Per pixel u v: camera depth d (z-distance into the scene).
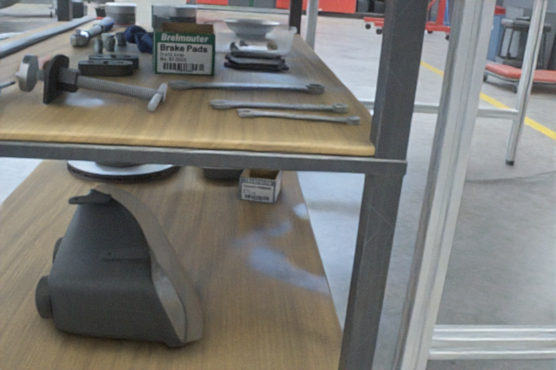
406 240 1.504
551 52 4.961
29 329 0.838
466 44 0.597
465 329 0.750
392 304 1.204
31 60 0.704
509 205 1.794
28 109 0.673
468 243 1.510
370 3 9.171
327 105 0.765
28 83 0.707
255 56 1.110
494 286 1.301
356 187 1.853
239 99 0.794
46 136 0.593
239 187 1.365
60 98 0.734
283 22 7.422
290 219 1.287
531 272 1.375
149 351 0.815
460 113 0.631
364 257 0.662
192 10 1.291
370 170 0.623
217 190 1.420
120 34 1.199
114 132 0.606
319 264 1.098
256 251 1.131
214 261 1.081
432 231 0.671
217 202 1.349
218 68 1.019
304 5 8.752
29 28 5.293
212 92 0.825
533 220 1.690
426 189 0.682
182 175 1.502
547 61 4.836
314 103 0.802
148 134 0.607
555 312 1.206
